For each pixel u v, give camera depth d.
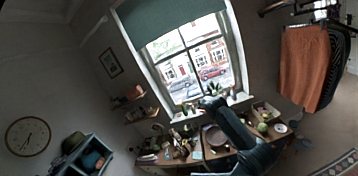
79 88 0.710
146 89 0.971
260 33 0.624
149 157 0.913
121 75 0.913
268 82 0.820
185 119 1.079
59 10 0.466
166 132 1.280
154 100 1.030
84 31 0.692
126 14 0.664
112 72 0.889
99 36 0.723
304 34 0.321
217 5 0.598
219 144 0.763
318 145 0.610
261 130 0.644
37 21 0.335
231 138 0.273
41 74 0.399
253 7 0.535
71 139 0.434
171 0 0.607
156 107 1.076
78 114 0.639
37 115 0.333
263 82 0.827
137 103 1.072
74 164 0.449
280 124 0.623
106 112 0.938
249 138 0.239
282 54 0.544
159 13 0.661
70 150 0.402
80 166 0.482
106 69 0.869
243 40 0.674
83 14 0.607
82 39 0.732
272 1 0.406
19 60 0.245
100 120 0.835
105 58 0.818
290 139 0.895
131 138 1.141
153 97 1.012
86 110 0.725
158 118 1.158
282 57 0.554
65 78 0.592
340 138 0.448
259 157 0.189
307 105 0.425
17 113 0.216
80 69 0.755
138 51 0.909
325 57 0.247
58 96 0.509
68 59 0.639
